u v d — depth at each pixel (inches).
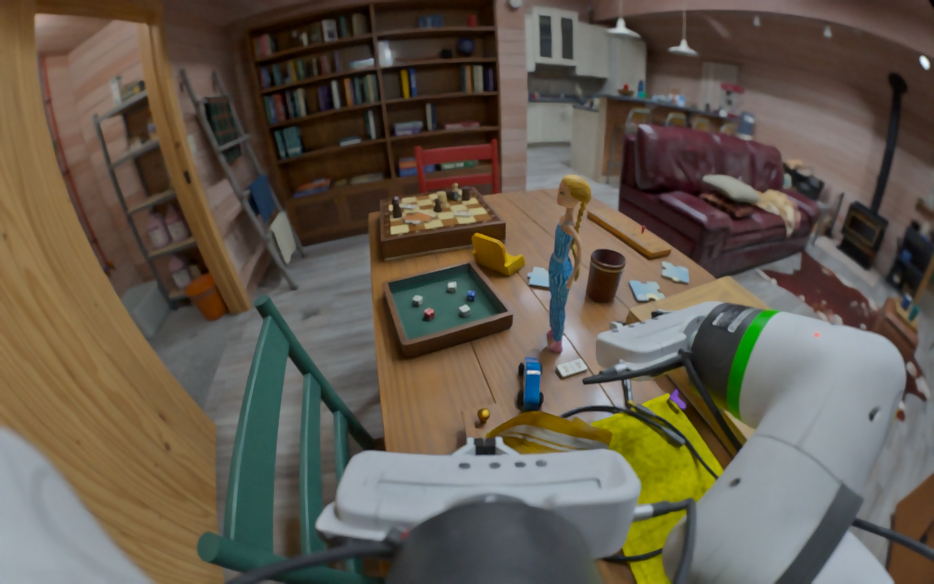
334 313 73.66
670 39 153.64
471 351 21.51
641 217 79.75
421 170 53.57
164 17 34.32
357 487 6.89
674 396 15.69
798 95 88.04
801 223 71.13
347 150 100.78
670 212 68.15
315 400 19.79
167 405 34.74
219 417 49.87
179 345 67.16
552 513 4.61
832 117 71.80
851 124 61.19
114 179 53.34
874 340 3.34
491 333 22.63
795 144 103.56
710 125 132.50
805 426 4.12
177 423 35.56
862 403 3.01
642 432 14.93
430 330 23.05
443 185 55.69
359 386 55.72
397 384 19.65
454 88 96.09
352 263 92.50
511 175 120.32
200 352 64.77
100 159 57.09
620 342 11.38
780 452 4.37
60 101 36.33
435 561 3.64
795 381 5.15
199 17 47.87
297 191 94.71
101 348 23.89
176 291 79.46
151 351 35.08
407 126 91.35
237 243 76.51
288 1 86.87
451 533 4.16
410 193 103.06
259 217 94.32
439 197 36.11
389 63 79.08
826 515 2.53
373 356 61.63
